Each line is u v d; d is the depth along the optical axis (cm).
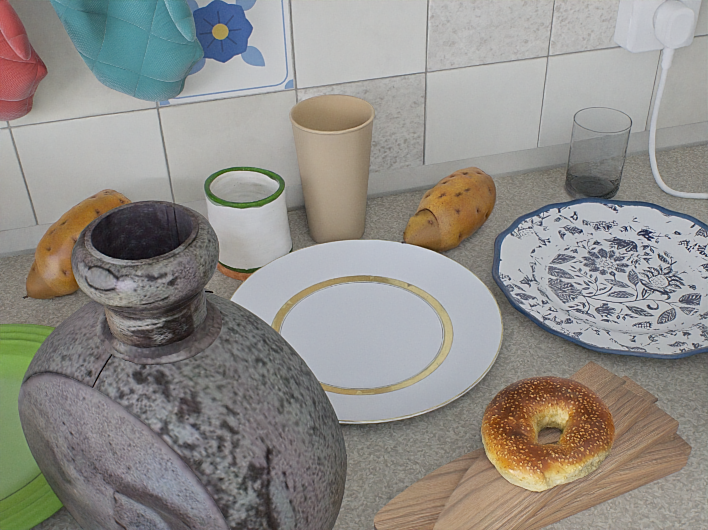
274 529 48.8
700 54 106.2
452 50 96.8
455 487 62.4
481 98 101.4
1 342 80.2
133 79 84.2
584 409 64.5
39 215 94.9
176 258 44.9
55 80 86.9
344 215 92.3
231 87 92.3
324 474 51.3
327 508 52.3
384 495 67.7
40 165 91.6
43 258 85.5
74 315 53.5
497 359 80.2
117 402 47.4
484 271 91.4
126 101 90.1
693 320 82.6
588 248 93.2
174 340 48.2
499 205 102.0
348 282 89.0
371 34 93.1
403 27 93.6
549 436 66.2
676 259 91.3
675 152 111.5
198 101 92.3
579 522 65.2
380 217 100.4
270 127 96.3
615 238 94.7
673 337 79.7
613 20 100.2
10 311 87.5
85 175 93.7
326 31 91.6
